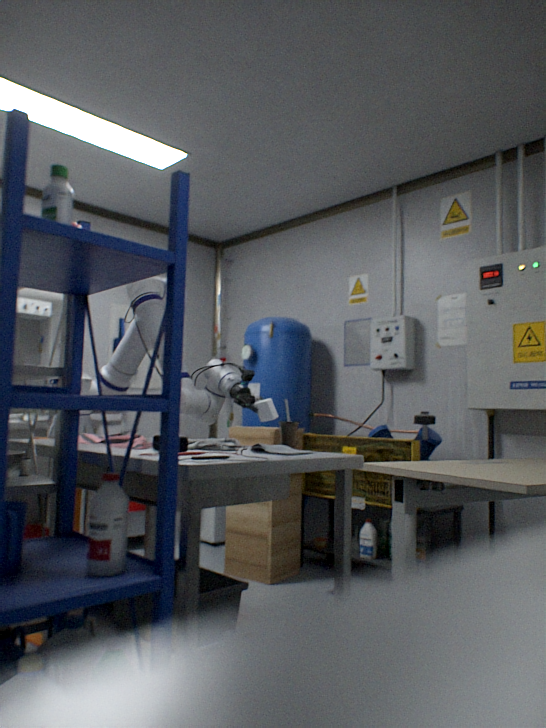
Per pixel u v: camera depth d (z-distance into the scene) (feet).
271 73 8.057
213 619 5.805
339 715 0.432
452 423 10.628
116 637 4.473
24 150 3.623
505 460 8.560
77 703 0.439
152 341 7.623
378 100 8.671
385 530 10.628
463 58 7.611
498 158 10.140
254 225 14.538
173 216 4.460
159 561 4.212
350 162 10.804
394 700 0.457
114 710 0.431
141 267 4.515
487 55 7.536
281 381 11.940
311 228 13.690
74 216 13.225
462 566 0.882
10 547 3.964
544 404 8.864
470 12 6.750
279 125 9.495
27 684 3.831
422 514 9.432
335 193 12.320
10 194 3.549
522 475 6.229
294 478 10.798
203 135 9.904
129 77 8.243
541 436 9.455
